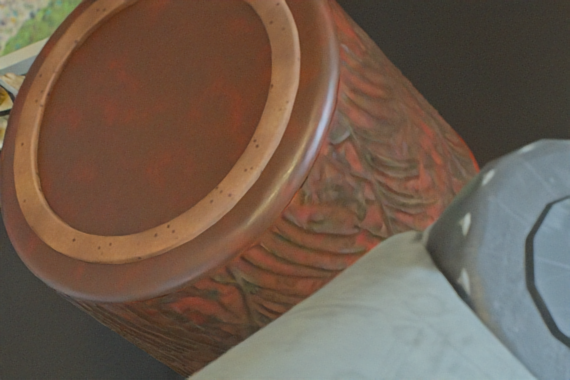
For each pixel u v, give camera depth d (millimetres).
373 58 252
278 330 83
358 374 76
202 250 235
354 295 83
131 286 241
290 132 233
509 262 83
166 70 254
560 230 85
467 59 305
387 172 249
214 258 234
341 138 236
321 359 77
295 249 240
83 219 253
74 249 249
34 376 343
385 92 252
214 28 251
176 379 318
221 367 81
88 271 248
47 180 262
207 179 240
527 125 290
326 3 242
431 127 270
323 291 87
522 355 81
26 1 389
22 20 387
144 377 324
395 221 254
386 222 252
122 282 242
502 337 82
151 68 257
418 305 81
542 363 82
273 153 234
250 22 247
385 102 250
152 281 239
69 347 340
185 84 251
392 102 253
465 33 307
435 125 271
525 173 86
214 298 242
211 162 241
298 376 76
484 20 306
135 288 241
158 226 240
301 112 233
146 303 243
